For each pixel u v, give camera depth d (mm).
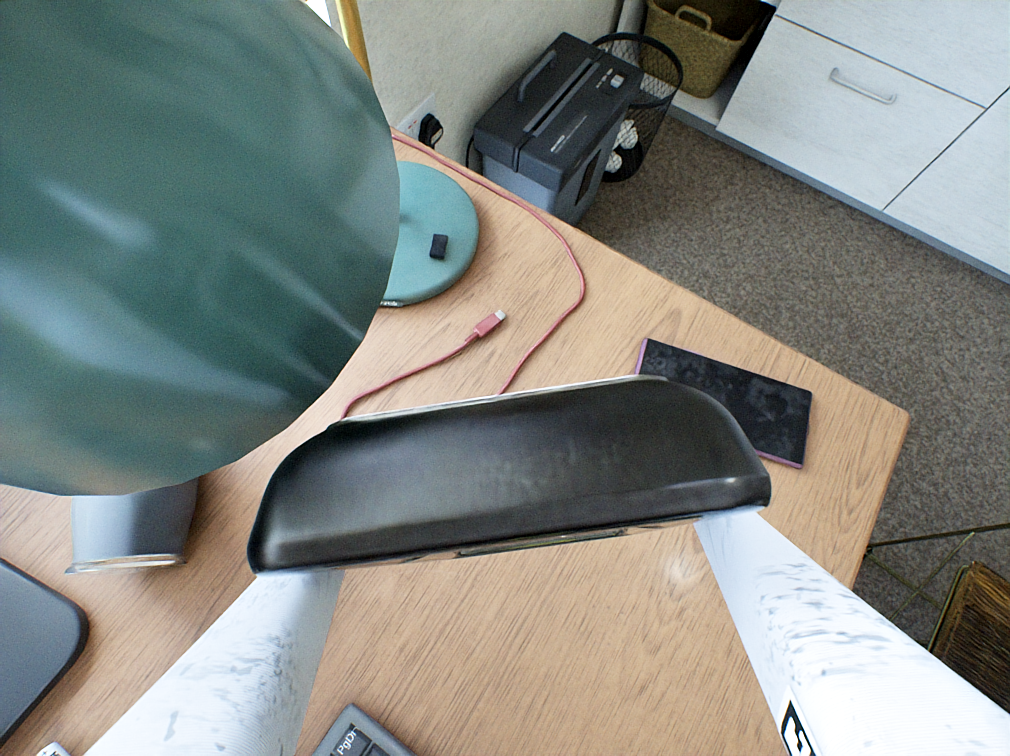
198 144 81
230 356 100
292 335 109
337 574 109
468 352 468
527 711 365
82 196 73
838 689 72
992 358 1362
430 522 71
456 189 513
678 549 413
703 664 383
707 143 1594
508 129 1041
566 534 70
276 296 101
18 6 66
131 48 75
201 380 99
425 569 397
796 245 1465
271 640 85
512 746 357
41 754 329
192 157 81
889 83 1210
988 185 1258
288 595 93
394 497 73
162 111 77
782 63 1300
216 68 83
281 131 95
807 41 1235
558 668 377
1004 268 1384
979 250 1384
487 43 1006
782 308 1383
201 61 82
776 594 87
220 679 79
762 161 1578
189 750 70
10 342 76
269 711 78
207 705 75
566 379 463
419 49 843
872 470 448
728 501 69
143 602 377
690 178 1537
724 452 71
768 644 84
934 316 1401
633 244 1434
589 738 361
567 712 367
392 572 395
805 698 75
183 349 92
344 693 363
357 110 119
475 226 500
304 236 102
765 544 96
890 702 69
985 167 1233
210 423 109
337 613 382
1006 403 1314
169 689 78
